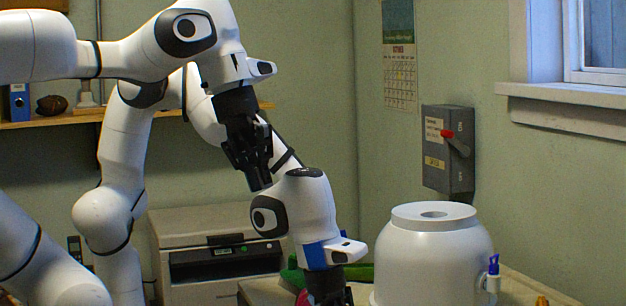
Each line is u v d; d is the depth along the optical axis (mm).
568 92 1500
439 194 2234
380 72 2595
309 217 1281
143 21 2554
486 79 1914
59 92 2489
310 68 2781
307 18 2751
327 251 1279
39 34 952
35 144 2484
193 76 1419
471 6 1950
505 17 1794
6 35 921
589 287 1543
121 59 1176
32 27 947
